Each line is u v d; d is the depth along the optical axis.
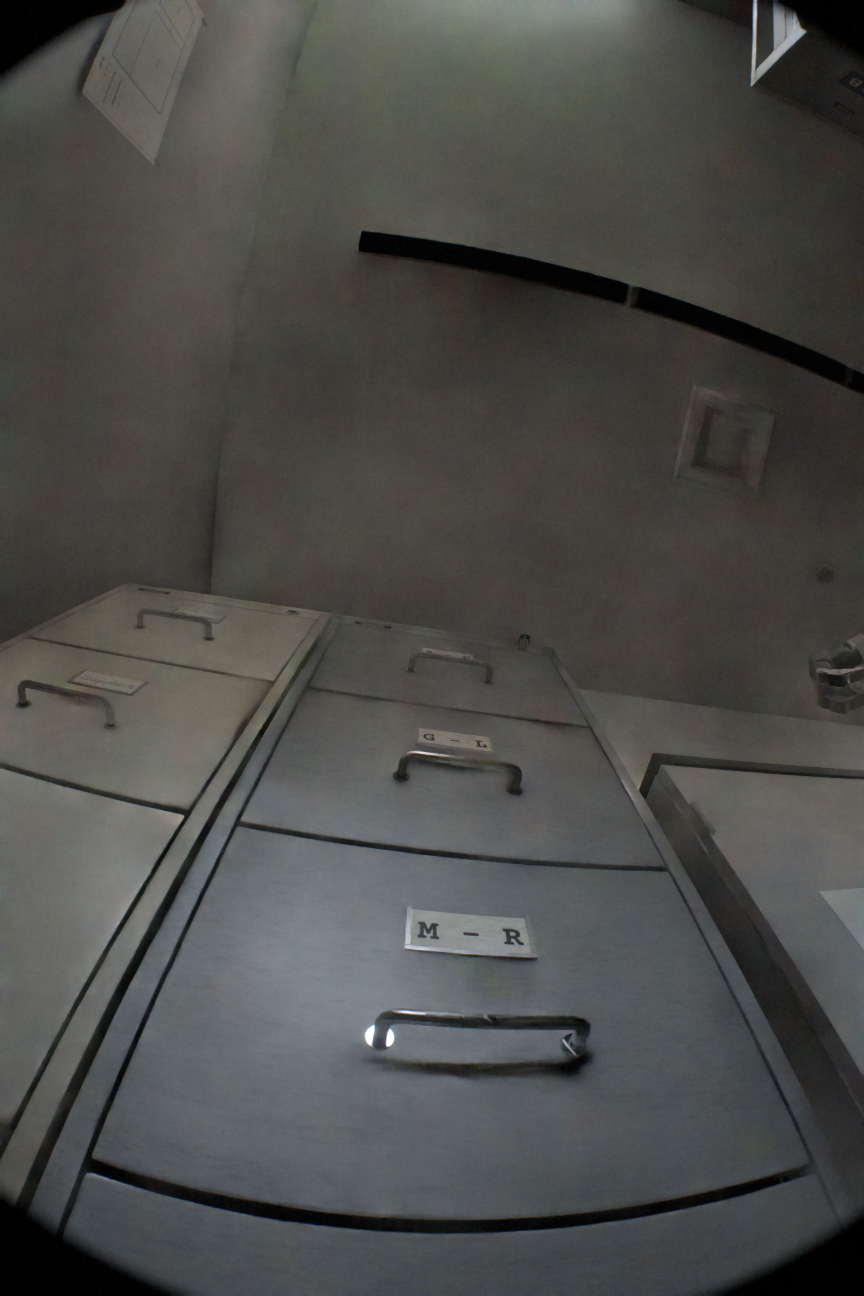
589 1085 0.268
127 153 0.958
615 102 1.714
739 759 2.160
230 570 2.416
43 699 0.566
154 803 0.455
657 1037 0.304
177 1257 0.133
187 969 0.302
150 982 0.284
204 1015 0.273
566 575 2.469
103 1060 0.223
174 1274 0.124
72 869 0.351
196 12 0.868
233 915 0.357
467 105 1.730
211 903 0.362
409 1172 0.205
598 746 0.728
